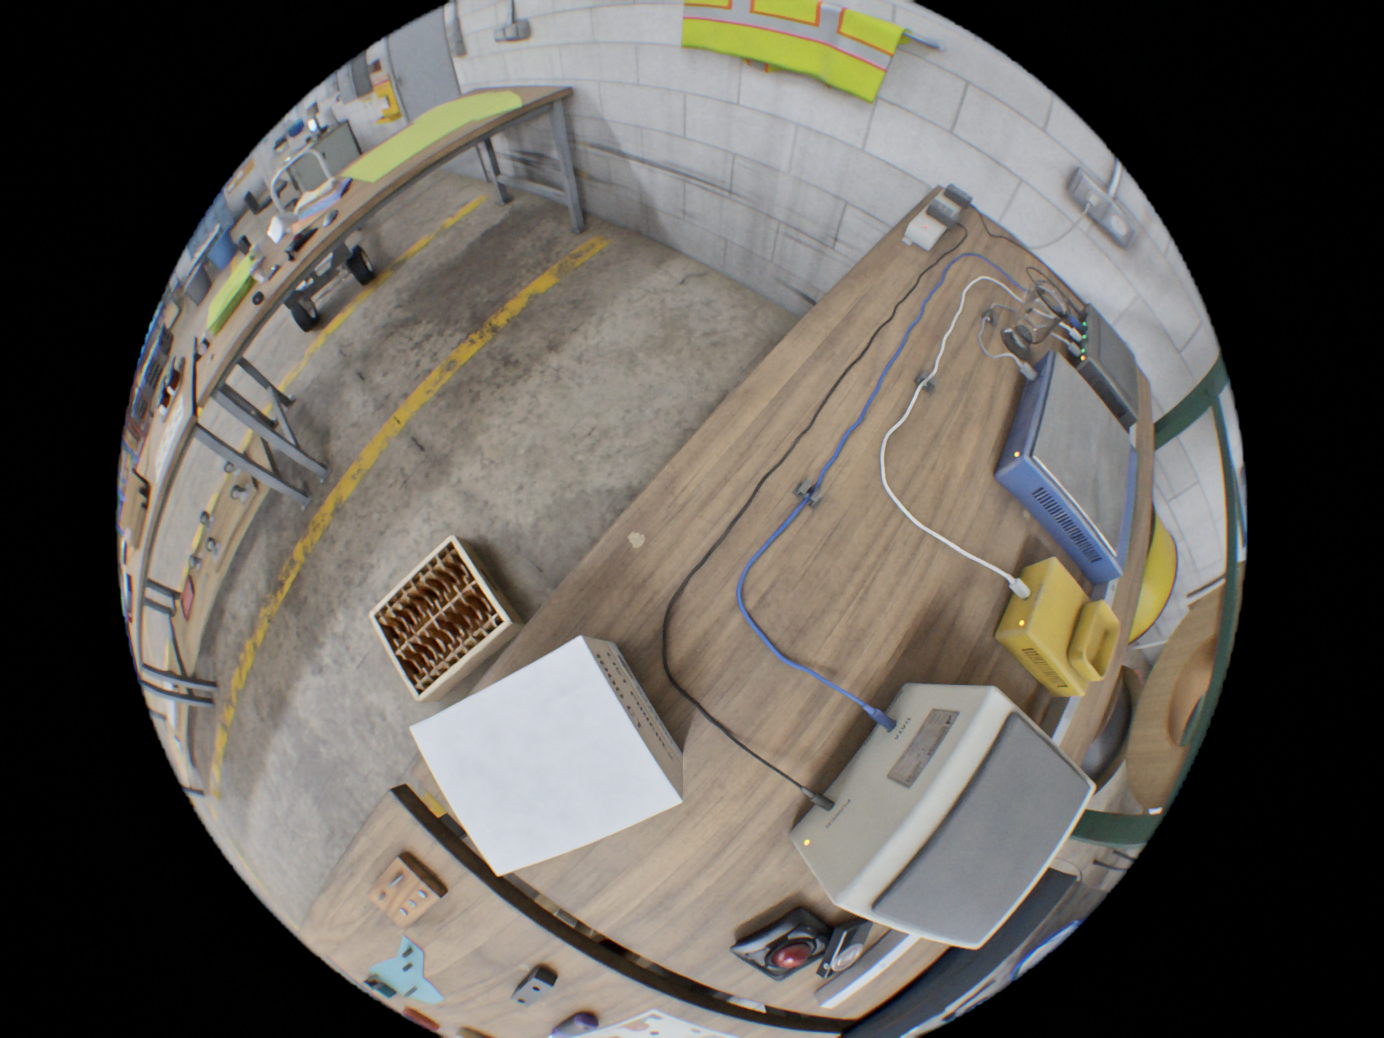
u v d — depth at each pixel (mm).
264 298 754
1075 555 455
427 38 761
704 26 581
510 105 990
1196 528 643
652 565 475
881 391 538
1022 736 248
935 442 518
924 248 632
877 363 551
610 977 309
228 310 740
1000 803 232
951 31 230
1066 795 224
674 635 454
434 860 351
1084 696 412
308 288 1430
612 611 461
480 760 270
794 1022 281
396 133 1061
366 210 867
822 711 430
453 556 1243
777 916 356
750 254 1480
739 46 620
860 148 824
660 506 493
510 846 251
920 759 296
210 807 821
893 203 920
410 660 1169
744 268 1567
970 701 291
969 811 234
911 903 212
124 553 462
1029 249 712
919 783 272
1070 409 448
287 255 814
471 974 289
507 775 268
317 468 1383
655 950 341
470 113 1006
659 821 397
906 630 452
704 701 435
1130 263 445
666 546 481
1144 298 474
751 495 494
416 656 1212
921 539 481
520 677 289
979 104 449
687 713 431
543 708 283
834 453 511
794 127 883
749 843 388
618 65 911
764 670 443
